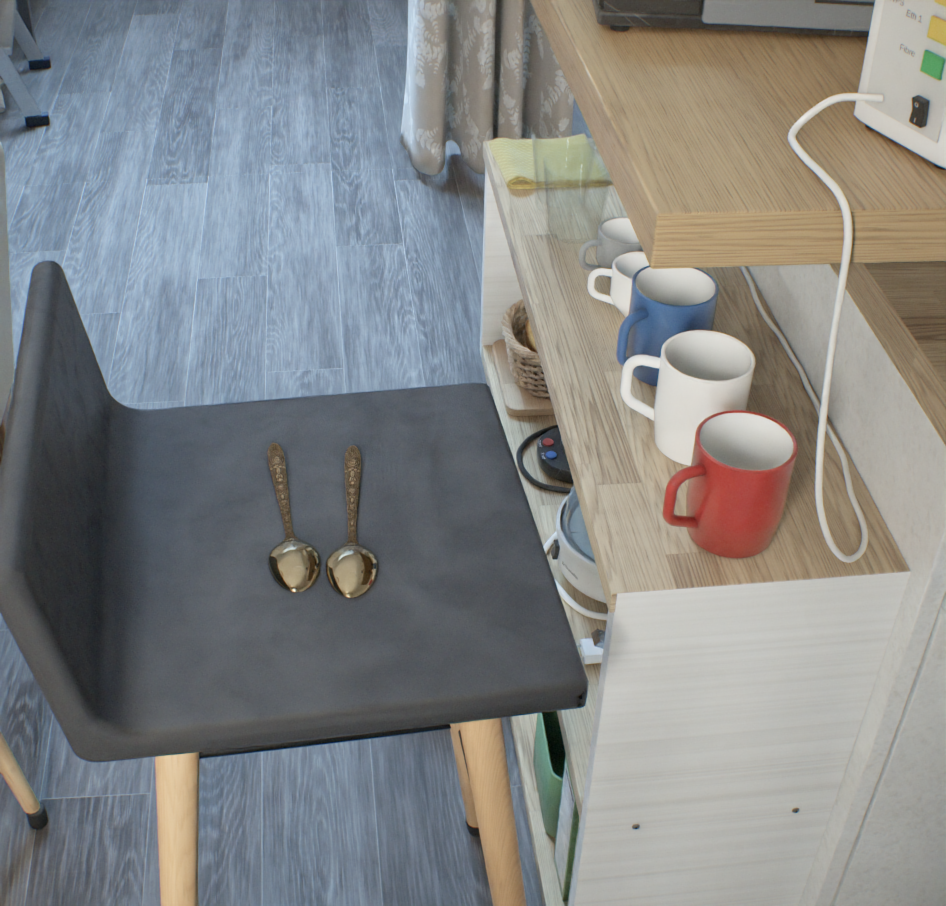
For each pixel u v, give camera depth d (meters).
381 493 1.121
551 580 1.043
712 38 1.048
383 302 2.755
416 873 1.667
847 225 0.813
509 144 1.651
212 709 0.926
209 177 3.204
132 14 4.127
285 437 1.178
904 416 1.058
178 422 1.191
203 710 0.925
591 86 0.971
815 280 1.240
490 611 1.013
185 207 3.078
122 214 3.049
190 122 3.461
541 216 1.522
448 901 1.635
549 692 0.953
